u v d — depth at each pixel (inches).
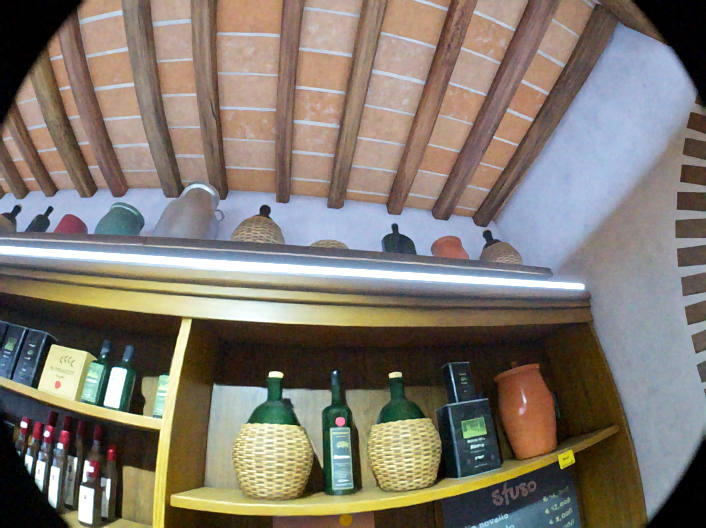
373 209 59.04
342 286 29.34
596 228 37.64
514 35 31.71
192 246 31.86
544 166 49.27
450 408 29.76
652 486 19.99
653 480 20.24
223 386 32.35
